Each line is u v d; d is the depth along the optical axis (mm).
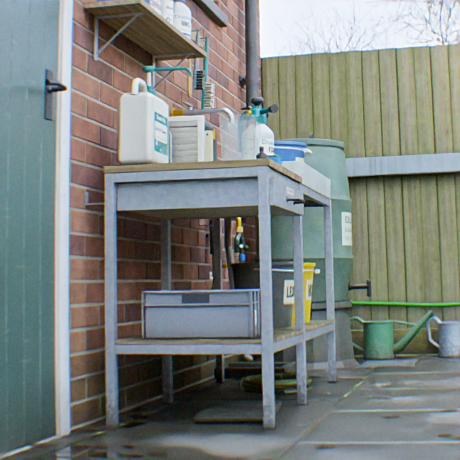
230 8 4946
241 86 5092
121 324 3166
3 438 2293
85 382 2826
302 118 5521
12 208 2446
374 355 4970
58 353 2647
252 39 5089
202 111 3830
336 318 4655
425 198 5313
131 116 2964
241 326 2818
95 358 2916
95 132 3041
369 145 5424
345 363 4620
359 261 5321
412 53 5459
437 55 5436
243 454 2305
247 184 2862
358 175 5333
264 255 2782
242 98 5100
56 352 2642
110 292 2850
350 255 4782
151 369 3419
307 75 5554
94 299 2946
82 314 2845
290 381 3570
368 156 5416
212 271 4224
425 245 5271
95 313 2946
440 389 3537
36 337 2528
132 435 2615
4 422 2307
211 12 4464
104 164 3104
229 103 4814
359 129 5444
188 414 3041
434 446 2340
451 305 5161
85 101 2975
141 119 2956
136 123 2957
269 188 2841
